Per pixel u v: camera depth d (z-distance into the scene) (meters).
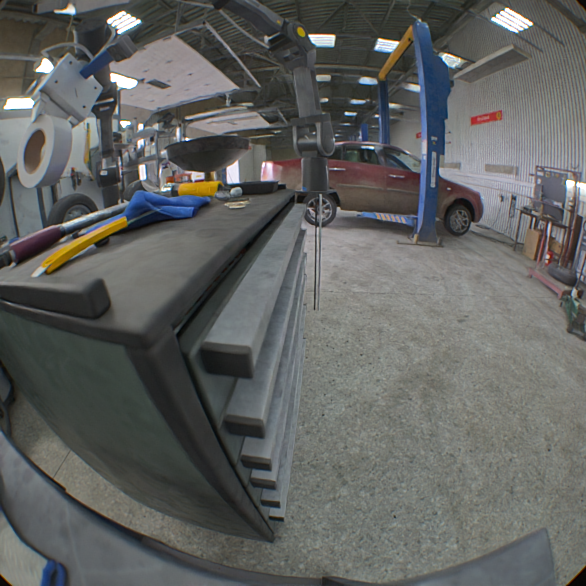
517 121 3.028
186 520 0.416
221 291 0.200
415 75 5.333
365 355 1.332
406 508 0.554
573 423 0.531
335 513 0.586
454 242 3.501
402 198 3.657
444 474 0.636
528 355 1.093
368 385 1.130
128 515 0.489
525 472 0.482
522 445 0.602
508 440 0.659
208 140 0.813
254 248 0.302
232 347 0.139
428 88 2.316
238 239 0.210
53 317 0.097
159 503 0.339
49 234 0.275
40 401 0.207
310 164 0.534
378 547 0.442
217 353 0.138
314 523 0.557
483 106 4.096
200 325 0.156
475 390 0.977
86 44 0.160
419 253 2.927
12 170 0.795
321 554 0.448
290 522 0.564
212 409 0.154
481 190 5.289
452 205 3.635
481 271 2.393
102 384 0.121
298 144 0.534
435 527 0.452
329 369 1.253
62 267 0.171
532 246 2.855
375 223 4.529
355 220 4.746
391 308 1.768
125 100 3.670
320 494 0.660
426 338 1.418
